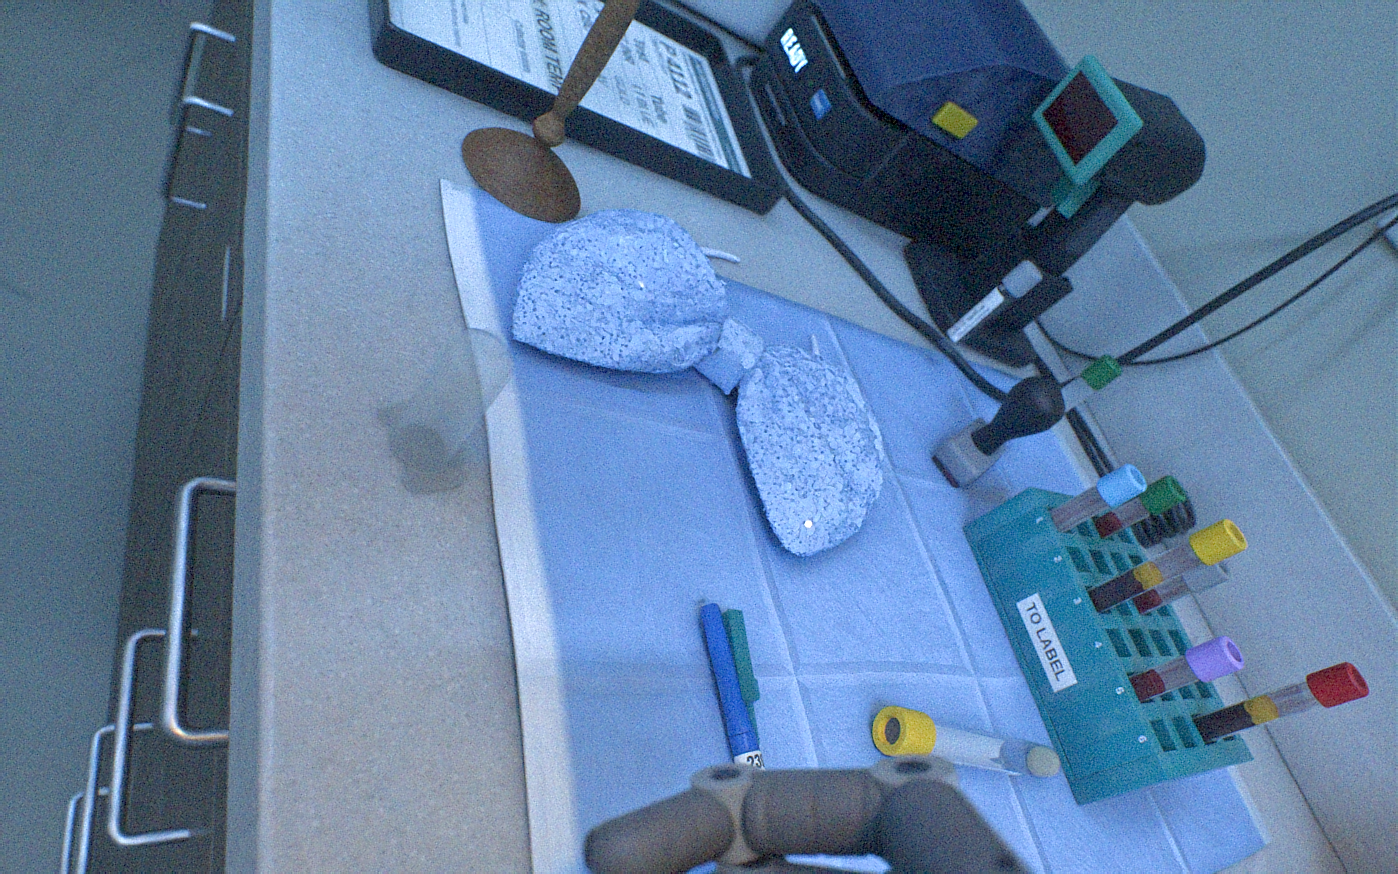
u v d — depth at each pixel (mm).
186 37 664
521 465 293
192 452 554
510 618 255
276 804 197
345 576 237
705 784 162
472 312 319
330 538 240
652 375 364
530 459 297
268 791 198
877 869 291
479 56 411
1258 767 516
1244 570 574
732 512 347
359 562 242
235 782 218
